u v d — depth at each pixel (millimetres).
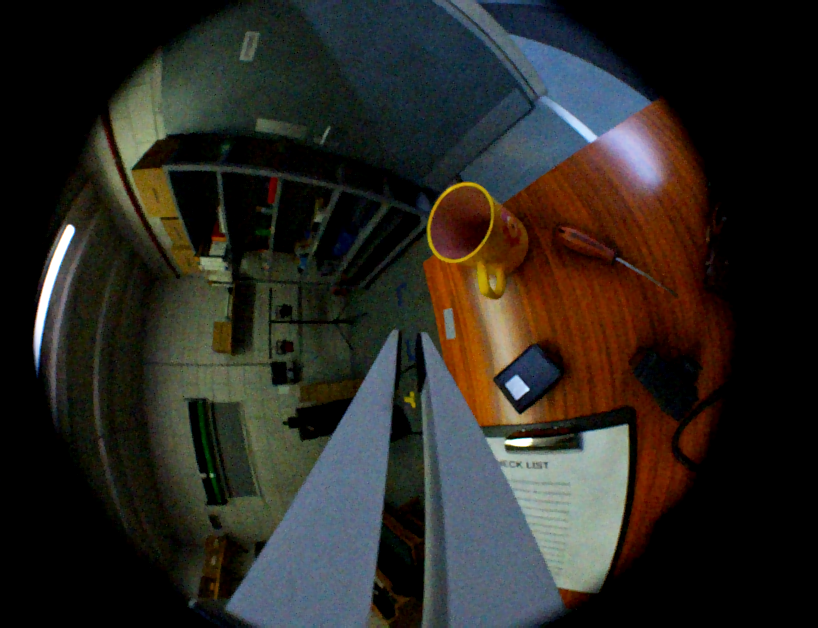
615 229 113
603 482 90
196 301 2061
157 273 1704
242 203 1363
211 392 1873
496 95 660
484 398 255
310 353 2764
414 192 1603
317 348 2842
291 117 726
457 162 1194
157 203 662
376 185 1344
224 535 1128
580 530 83
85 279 481
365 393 57
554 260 179
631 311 105
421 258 1715
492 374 248
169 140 524
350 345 3060
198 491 1257
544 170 765
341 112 772
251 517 1474
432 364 74
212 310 2169
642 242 89
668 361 66
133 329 1282
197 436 1509
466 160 1174
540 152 754
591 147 109
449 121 876
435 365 74
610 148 90
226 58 269
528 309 209
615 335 120
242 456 1786
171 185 596
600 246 119
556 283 178
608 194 111
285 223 1763
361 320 2730
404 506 1465
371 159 1128
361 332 2723
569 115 516
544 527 123
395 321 2038
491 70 512
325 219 1277
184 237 1049
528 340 208
